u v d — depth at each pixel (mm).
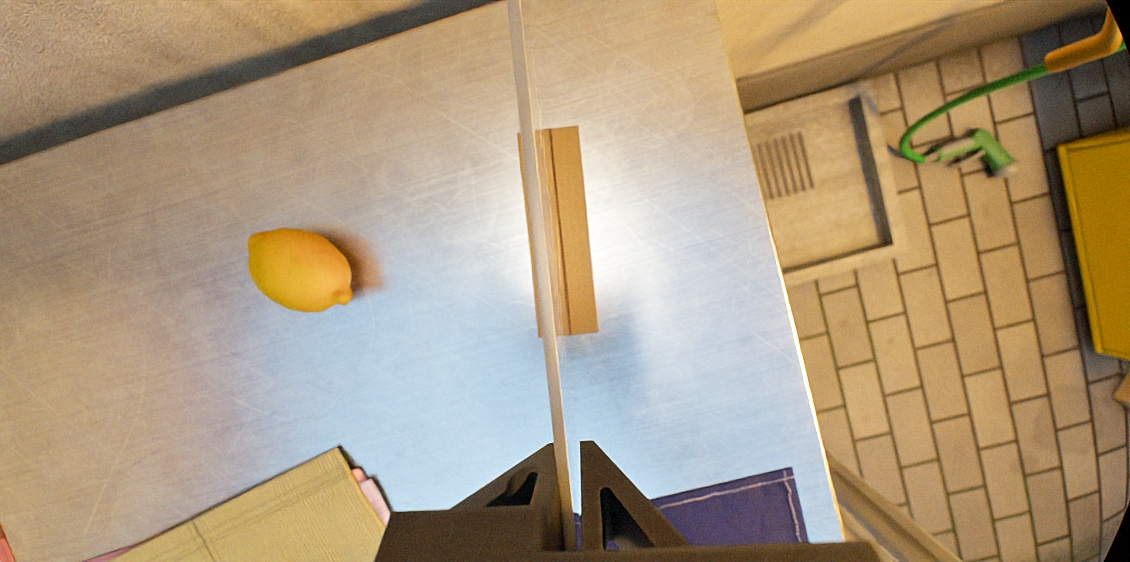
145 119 306
